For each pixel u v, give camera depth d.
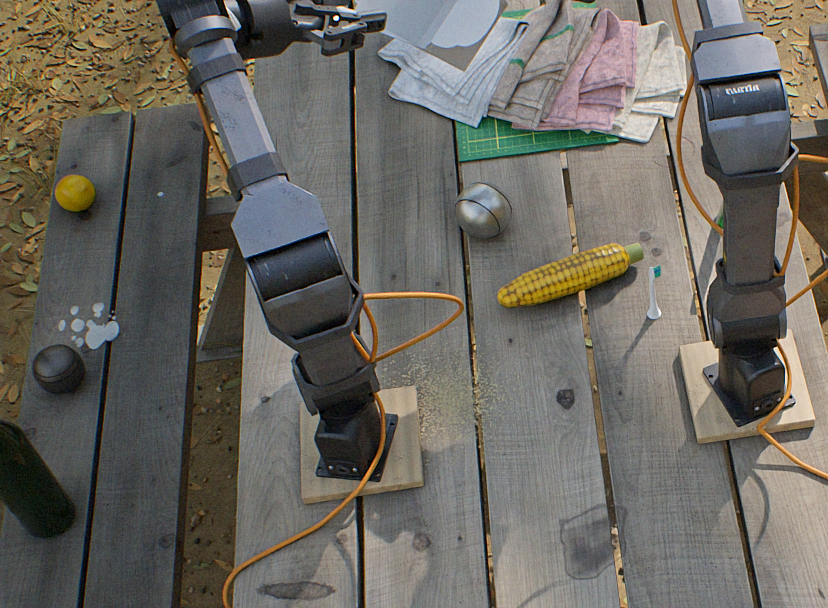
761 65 1.391
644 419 1.718
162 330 2.230
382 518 1.658
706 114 1.377
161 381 2.173
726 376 1.679
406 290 1.854
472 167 1.974
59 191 2.338
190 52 1.325
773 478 1.661
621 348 1.781
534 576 1.605
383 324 1.823
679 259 1.859
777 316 1.596
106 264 2.315
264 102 2.071
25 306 2.861
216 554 2.509
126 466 2.087
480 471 1.717
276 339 1.819
